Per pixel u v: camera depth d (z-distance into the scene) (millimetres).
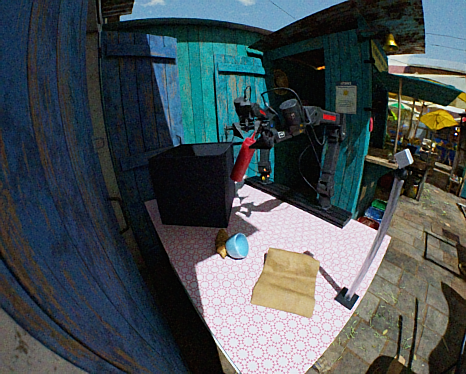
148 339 332
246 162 643
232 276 537
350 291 372
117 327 199
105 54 788
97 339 126
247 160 638
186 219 804
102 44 743
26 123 100
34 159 116
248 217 860
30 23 63
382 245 552
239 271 555
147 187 1323
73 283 138
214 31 1499
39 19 76
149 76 1070
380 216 1813
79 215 231
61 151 198
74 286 137
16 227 74
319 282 470
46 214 126
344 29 1092
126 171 1164
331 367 623
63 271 127
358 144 1279
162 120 1265
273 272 535
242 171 665
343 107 1285
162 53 1050
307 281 481
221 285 506
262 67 1730
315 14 960
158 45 1020
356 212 1672
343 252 568
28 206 96
